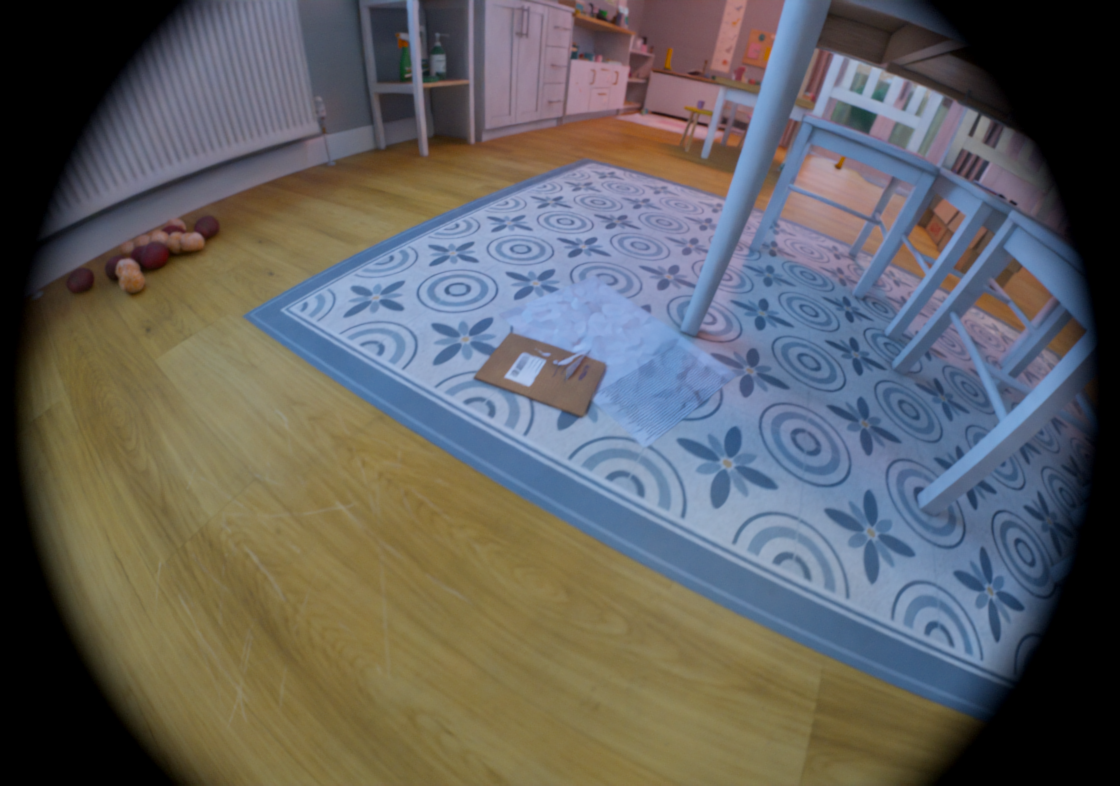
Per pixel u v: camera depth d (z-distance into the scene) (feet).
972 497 1.843
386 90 4.912
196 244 2.939
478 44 5.160
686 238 3.923
